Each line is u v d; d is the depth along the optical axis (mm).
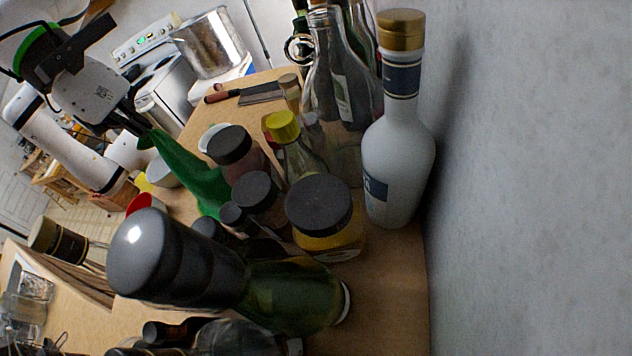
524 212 84
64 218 2404
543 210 69
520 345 68
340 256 276
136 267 53
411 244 310
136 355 86
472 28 100
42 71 134
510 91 83
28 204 2564
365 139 220
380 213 291
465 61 123
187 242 64
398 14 109
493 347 93
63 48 146
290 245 361
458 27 117
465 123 145
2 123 1944
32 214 2630
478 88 115
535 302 67
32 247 105
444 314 195
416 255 299
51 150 448
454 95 156
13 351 186
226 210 347
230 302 85
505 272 97
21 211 2403
